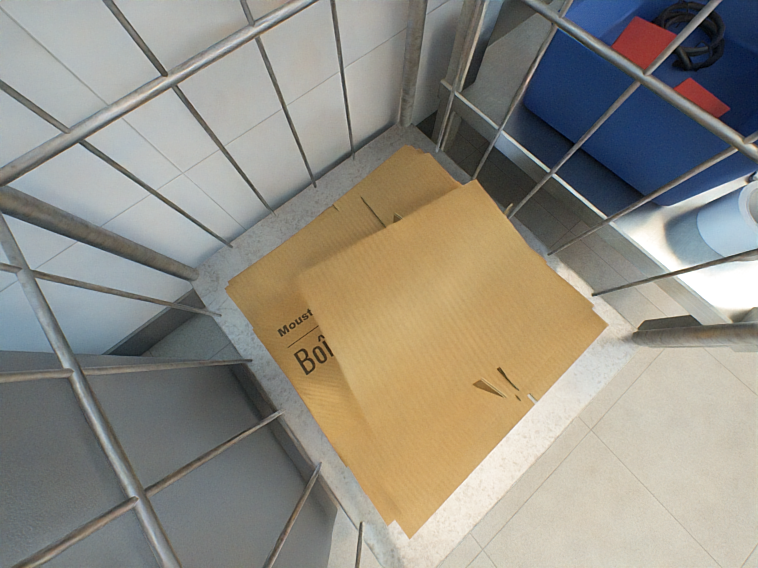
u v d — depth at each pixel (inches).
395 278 12.48
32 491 6.52
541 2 9.85
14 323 13.92
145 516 6.01
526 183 26.57
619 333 16.41
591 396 15.54
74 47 8.48
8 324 13.75
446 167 19.67
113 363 11.15
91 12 8.19
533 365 15.17
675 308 23.15
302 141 17.44
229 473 12.39
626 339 16.31
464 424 14.47
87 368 7.24
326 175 19.71
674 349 22.29
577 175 16.87
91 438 8.44
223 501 11.05
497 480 14.56
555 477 20.13
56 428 7.82
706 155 12.93
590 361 16.03
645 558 18.77
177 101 11.34
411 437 14.08
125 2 8.47
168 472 9.86
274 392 15.94
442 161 19.81
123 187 12.47
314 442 15.21
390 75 18.16
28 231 11.33
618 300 23.43
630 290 23.63
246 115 13.73
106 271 15.16
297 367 15.08
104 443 6.38
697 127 12.50
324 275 12.62
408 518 13.96
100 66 9.15
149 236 15.29
